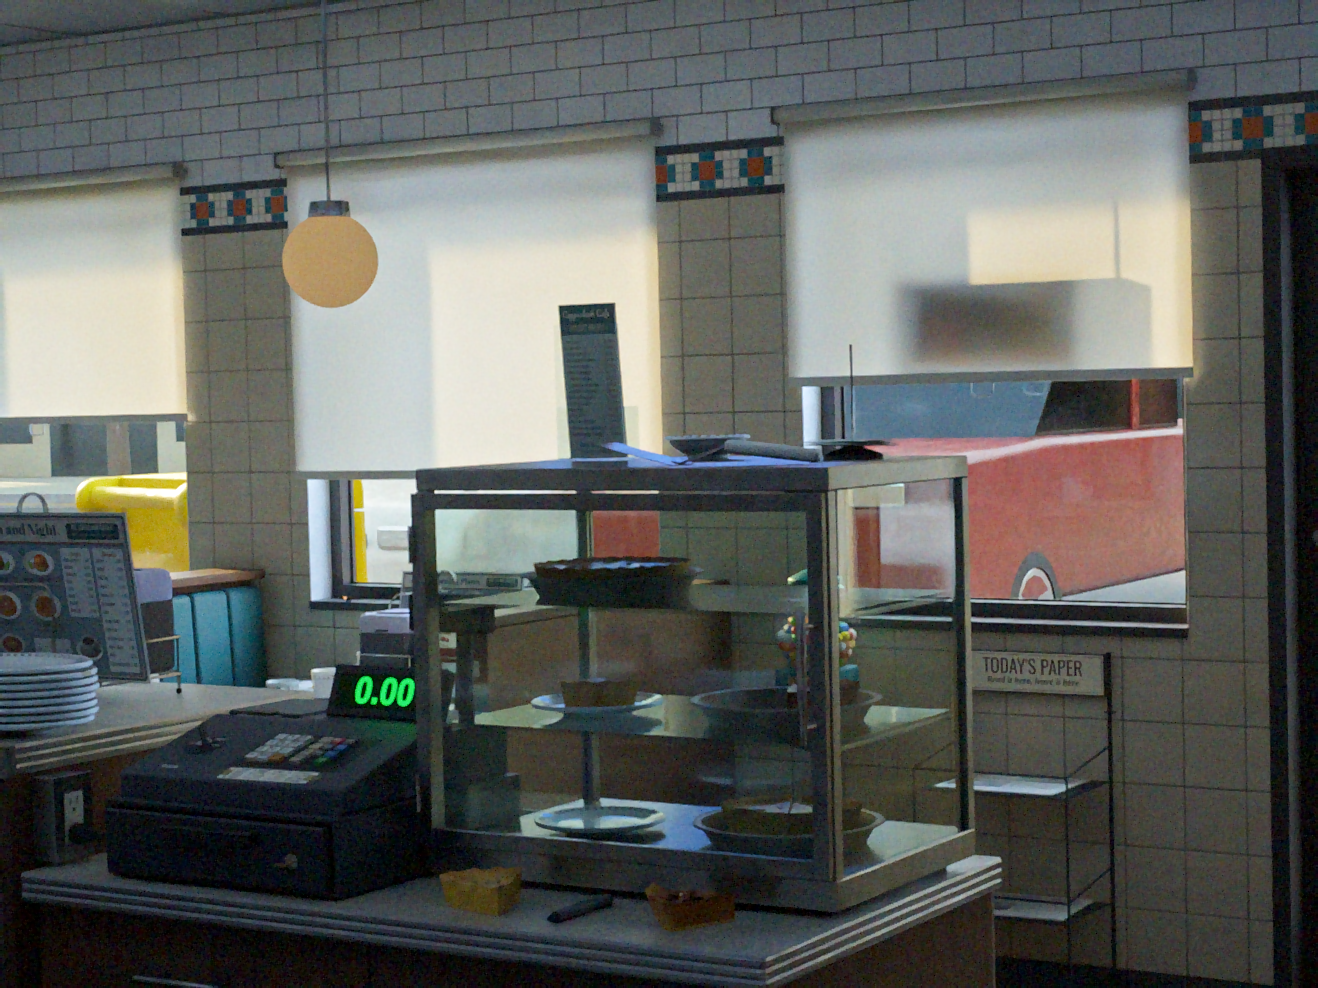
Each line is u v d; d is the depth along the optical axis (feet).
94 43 25.630
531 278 22.782
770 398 21.598
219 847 10.710
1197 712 19.683
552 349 22.695
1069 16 19.982
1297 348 19.463
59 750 11.547
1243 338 19.353
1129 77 19.553
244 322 24.724
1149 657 19.873
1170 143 19.510
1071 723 20.254
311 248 21.122
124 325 25.482
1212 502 19.539
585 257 22.459
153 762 11.200
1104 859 20.156
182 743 11.382
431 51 23.354
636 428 22.254
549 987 9.847
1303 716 19.572
